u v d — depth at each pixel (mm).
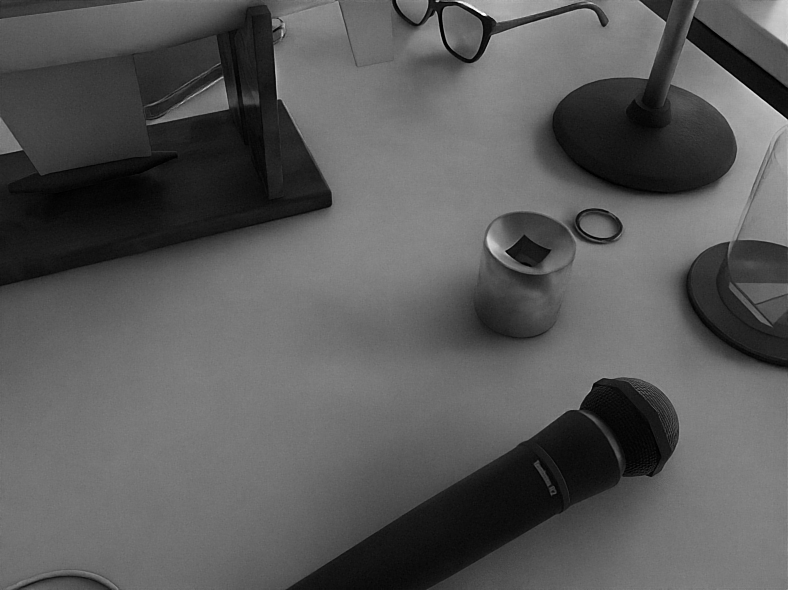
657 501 357
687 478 366
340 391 394
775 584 332
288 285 443
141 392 391
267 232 472
